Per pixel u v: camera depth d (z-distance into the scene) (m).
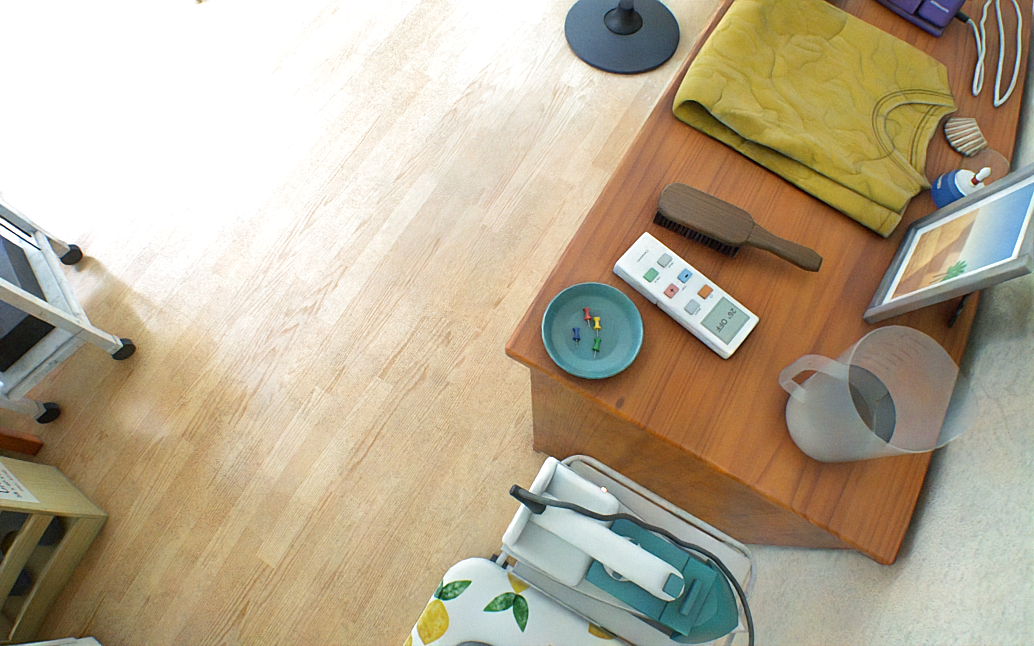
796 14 0.750
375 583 1.390
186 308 1.629
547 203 1.744
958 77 0.765
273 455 1.492
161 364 1.572
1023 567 0.404
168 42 1.985
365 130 1.834
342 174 1.778
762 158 0.699
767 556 0.932
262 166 1.790
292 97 1.883
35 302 1.204
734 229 0.637
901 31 0.793
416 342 1.596
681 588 0.480
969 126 0.711
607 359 0.615
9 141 1.851
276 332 1.605
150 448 1.493
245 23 2.006
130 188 1.769
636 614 0.599
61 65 1.968
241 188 1.764
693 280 0.632
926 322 0.639
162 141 1.830
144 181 1.777
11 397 1.327
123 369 1.567
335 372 1.567
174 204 1.747
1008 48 0.792
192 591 1.374
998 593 0.416
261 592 1.378
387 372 1.568
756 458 0.588
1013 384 0.536
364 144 1.816
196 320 1.617
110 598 1.361
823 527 0.567
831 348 0.628
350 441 1.505
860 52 0.741
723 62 0.724
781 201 0.690
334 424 1.520
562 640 0.585
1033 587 0.382
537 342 0.630
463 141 1.819
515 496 0.492
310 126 1.841
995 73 0.772
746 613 0.587
